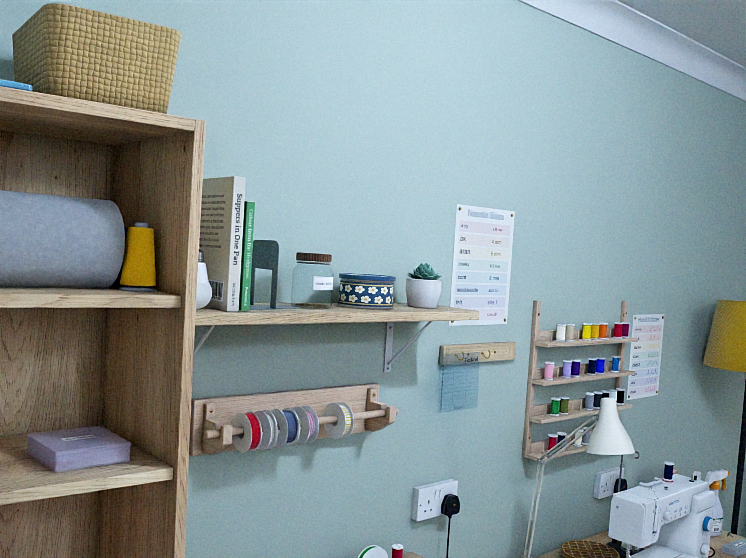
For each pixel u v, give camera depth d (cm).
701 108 278.7
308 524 170.0
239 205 131.4
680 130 269.1
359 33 169.5
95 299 101.5
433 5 183.9
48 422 126.6
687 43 255.7
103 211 111.0
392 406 170.9
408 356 186.9
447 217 192.4
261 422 150.3
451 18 188.3
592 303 238.9
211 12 145.1
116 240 110.6
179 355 110.2
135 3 135.0
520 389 217.6
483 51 197.0
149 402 117.9
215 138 147.8
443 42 187.1
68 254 106.1
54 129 113.9
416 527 193.3
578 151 228.1
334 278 169.9
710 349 276.3
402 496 189.1
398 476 187.7
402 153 180.7
